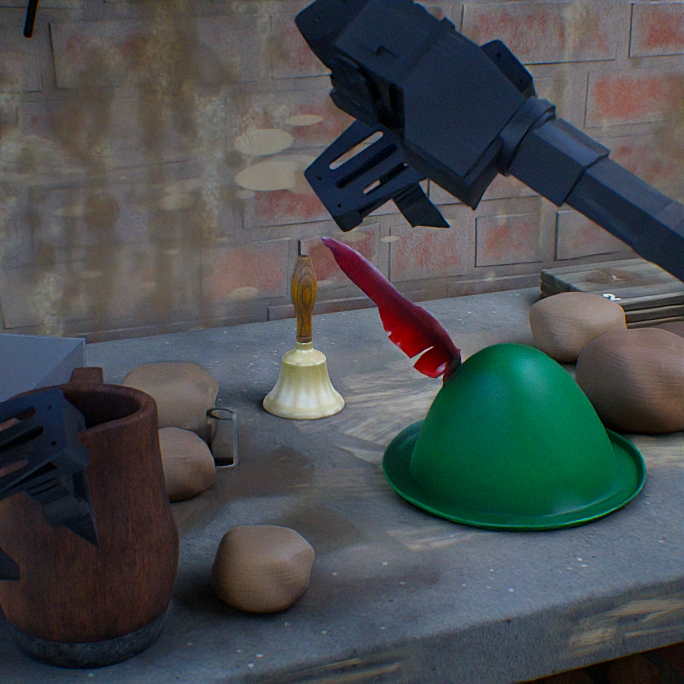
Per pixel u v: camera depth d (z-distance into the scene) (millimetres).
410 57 710
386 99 731
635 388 1257
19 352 1297
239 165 1563
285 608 976
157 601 917
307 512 1135
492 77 703
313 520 1120
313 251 1633
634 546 1083
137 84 1482
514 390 1107
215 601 997
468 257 1729
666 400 1255
